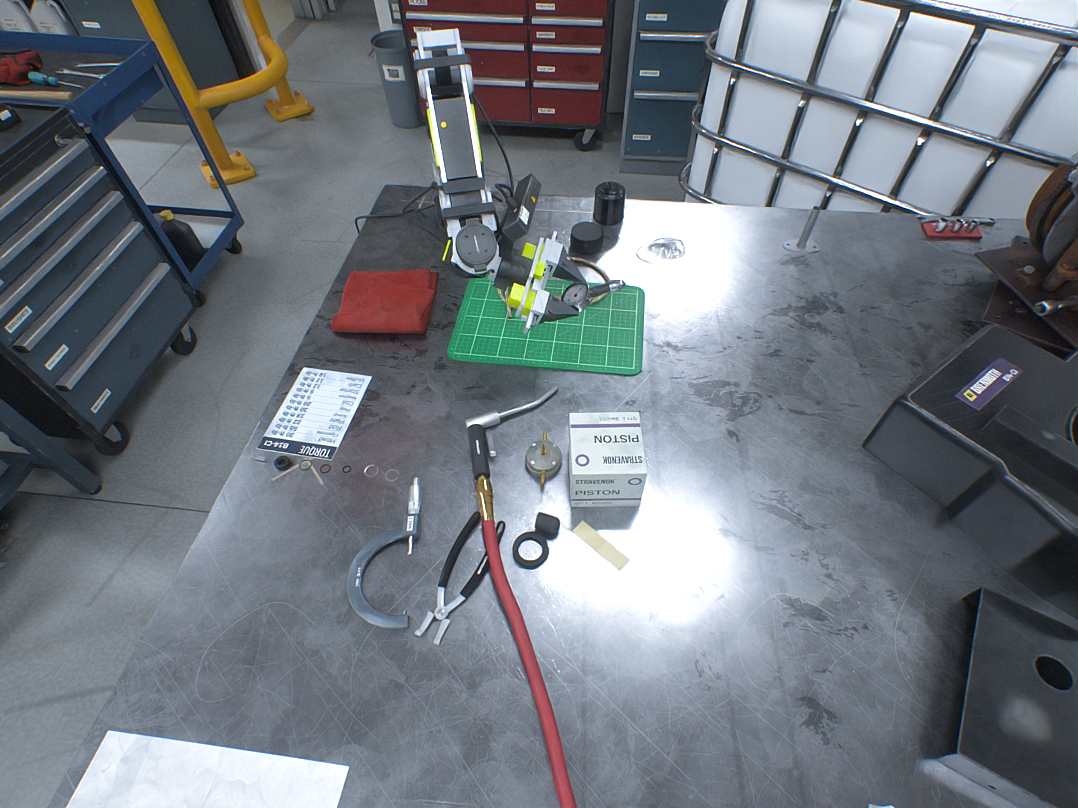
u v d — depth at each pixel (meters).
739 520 0.866
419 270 1.213
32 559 1.812
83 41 2.096
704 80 1.911
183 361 2.307
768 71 1.630
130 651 1.640
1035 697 0.678
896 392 1.010
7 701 1.571
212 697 0.732
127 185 2.001
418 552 0.843
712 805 0.656
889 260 1.224
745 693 0.724
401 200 1.389
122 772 0.686
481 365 1.063
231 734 0.707
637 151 2.953
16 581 1.771
